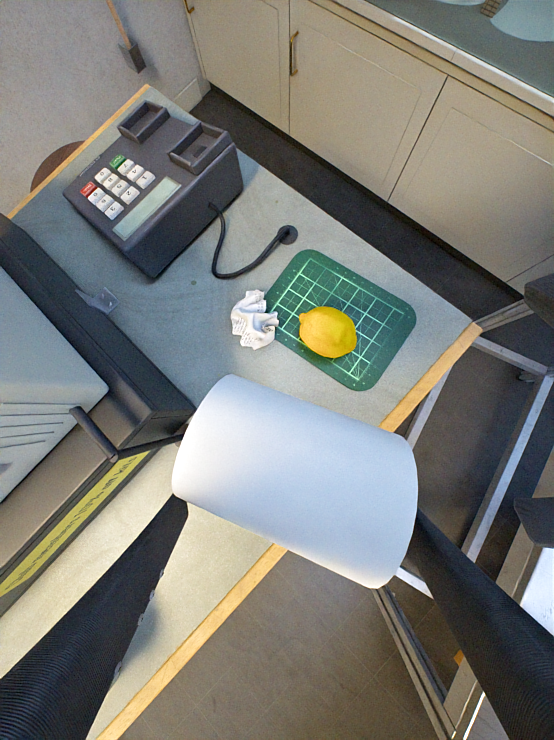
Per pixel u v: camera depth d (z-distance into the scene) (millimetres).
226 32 1143
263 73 1169
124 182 296
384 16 740
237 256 324
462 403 1124
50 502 193
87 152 374
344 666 1012
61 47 1018
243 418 85
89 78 1135
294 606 1062
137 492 289
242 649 1056
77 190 326
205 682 1049
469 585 56
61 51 1025
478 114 770
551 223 840
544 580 398
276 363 297
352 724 979
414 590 1030
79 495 204
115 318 326
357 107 995
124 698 257
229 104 1508
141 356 294
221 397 90
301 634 1044
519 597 402
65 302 245
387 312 290
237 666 1048
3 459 163
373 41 813
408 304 289
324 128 1162
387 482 76
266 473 78
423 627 1007
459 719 396
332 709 993
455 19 708
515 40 679
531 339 1138
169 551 90
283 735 995
